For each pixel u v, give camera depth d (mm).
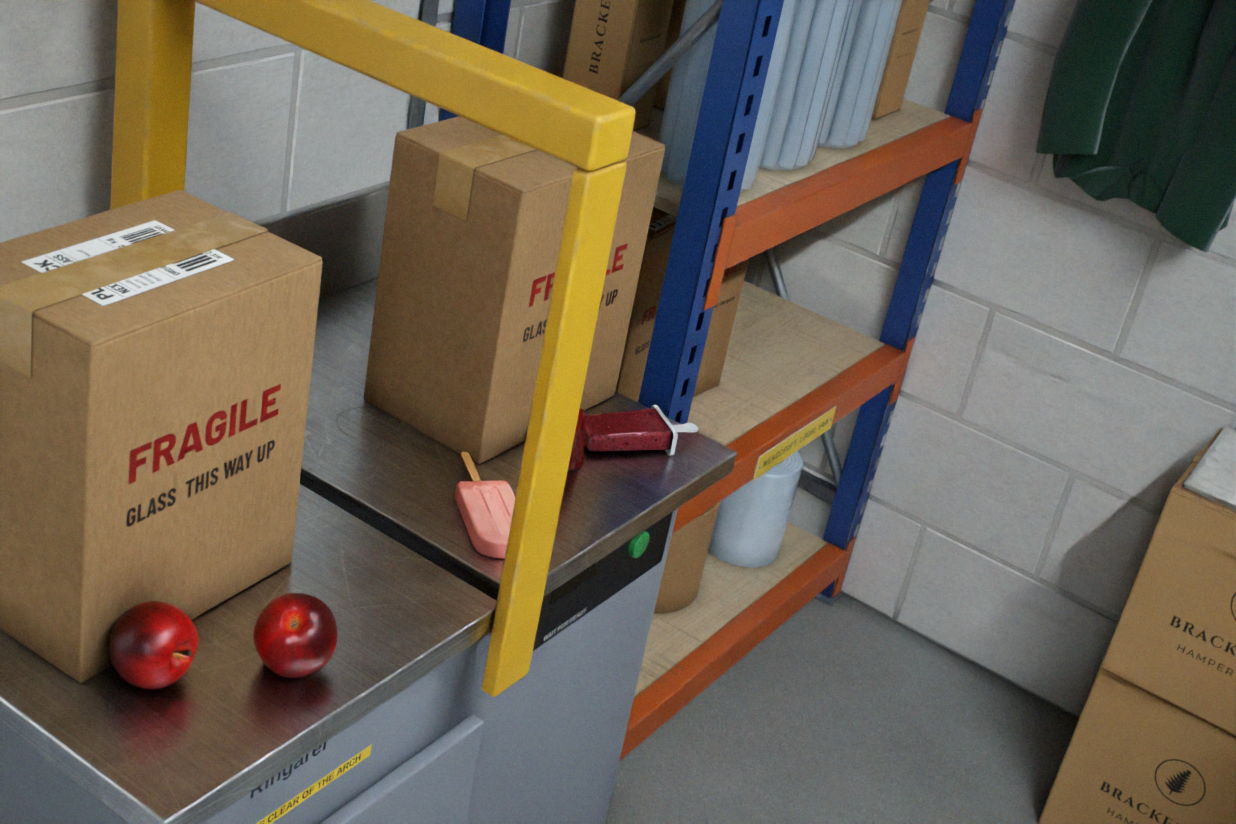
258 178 2046
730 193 2099
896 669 3045
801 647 3051
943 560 3074
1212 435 2708
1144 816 2612
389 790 1677
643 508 1850
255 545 1576
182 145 1766
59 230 1438
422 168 1784
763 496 2958
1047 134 2587
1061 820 2707
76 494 1349
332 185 2169
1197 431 2720
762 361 2805
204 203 1541
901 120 2684
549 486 1581
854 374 2824
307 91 2054
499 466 1874
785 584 3006
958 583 3070
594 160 1403
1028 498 2935
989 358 2897
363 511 1760
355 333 2091
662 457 1957
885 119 2673
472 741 1789
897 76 2660
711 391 2675
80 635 1411
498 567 1700
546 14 2416
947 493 3026
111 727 1395
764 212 2213
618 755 2233
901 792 2745
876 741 2850
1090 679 2972
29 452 1367
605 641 2034
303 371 1529
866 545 3163
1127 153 2558
